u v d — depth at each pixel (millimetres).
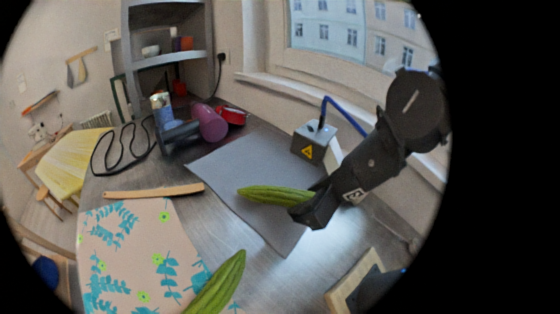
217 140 368
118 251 106
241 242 151
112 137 392
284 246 133
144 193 213
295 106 356
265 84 394
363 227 98
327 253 96
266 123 450
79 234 94
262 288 80
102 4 573
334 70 270
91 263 61
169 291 73
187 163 302
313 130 138
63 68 662
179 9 506
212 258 130
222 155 322
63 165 404
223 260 127
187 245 145
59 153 492
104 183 227
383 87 138
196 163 300
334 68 267
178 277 96
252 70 517
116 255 99
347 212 143
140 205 197
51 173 315
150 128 447
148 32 808
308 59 335
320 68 312
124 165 287
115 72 821
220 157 316
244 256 119
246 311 50
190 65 935
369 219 103
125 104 1534
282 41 387
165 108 385
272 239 148
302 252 116
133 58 773
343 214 144
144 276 85
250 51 464
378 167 53
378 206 111
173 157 320
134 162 293
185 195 229
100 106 1298
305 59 345
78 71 860
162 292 69
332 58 261
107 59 1080
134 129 436
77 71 849
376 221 88
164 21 667
